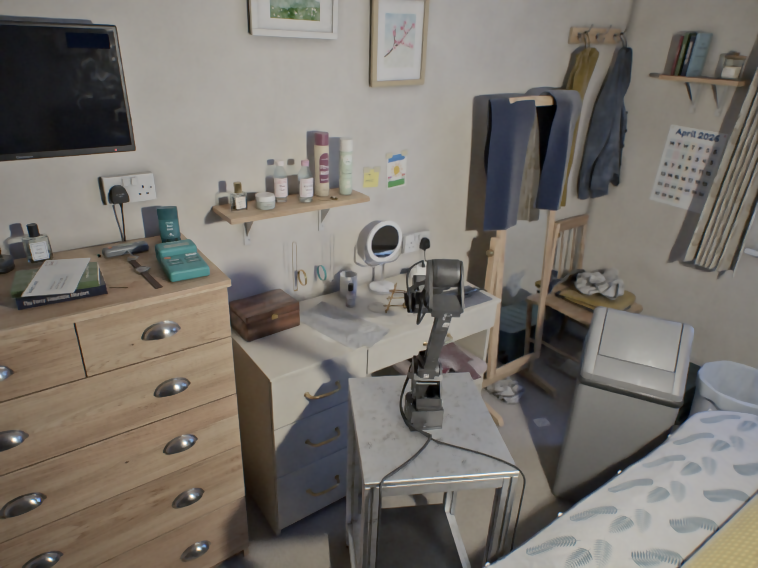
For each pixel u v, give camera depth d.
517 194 2.495
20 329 1.267
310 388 1.905
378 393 1.719
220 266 2.017
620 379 2.025
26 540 1.485
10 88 1.366
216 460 1.765
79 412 1.436
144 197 1.739
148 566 1.764
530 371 3.102
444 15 2.187
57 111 1.439
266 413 1.898
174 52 1.663
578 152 3.048
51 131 1.448
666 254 2.994
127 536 1.672
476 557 2.073
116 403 1.488
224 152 1.867
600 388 2.062
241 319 1.962
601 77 2.918
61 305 1.366
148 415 1.559
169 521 1.746
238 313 1.971
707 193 2.756
